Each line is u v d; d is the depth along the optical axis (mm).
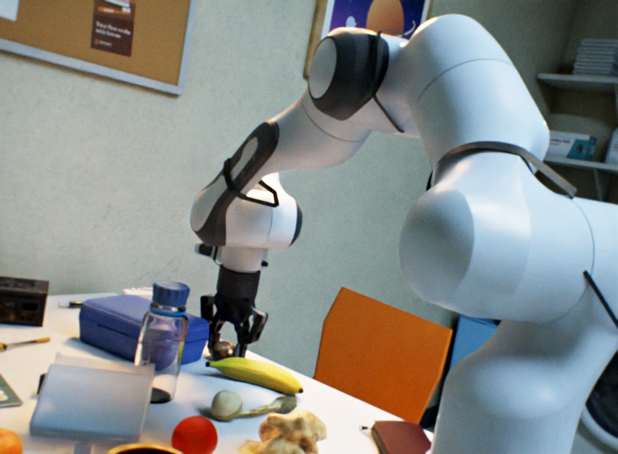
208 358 1260
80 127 1477
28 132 1392
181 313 1008
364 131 930
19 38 1327
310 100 920
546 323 576
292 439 846
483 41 679
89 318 1205
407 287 2766
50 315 1345
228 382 1155
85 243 1548
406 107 766
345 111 776
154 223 1687
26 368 1059
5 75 1334
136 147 1598
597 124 3393
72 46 1411
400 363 1634
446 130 631
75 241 1527
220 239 1074
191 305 1846
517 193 531
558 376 559
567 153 3249
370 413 1138
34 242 1453
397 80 738
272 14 1846
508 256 505
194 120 1715
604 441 2751
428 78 674
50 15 1364
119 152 1565
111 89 1515
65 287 1534
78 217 1520
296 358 2276
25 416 900
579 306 550
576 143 3227
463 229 501
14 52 1322
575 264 529
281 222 1103
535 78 3285
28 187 1417
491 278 506
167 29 1580
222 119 1787
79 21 1412
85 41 1431
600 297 545
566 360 563
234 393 996
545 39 3270
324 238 2251
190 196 1758
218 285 1223
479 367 583
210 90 1734
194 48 1667
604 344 560
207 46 1697
